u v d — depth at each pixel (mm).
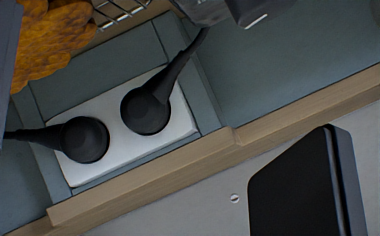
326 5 648
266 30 658
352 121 733
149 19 647
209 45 668
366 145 728
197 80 630
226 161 697
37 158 656
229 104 659
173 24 639
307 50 648
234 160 716
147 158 635
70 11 474
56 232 686
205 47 669
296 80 648
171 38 639
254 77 656
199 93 629
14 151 701
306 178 171
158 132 630
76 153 616
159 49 641
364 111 732
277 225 174
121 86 639
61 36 506
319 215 162
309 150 173
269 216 178
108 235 779
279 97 650
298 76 648
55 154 654
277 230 174
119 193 631
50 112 658
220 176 758
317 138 172
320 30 647
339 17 644
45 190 691
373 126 729
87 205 636
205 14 457
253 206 185
